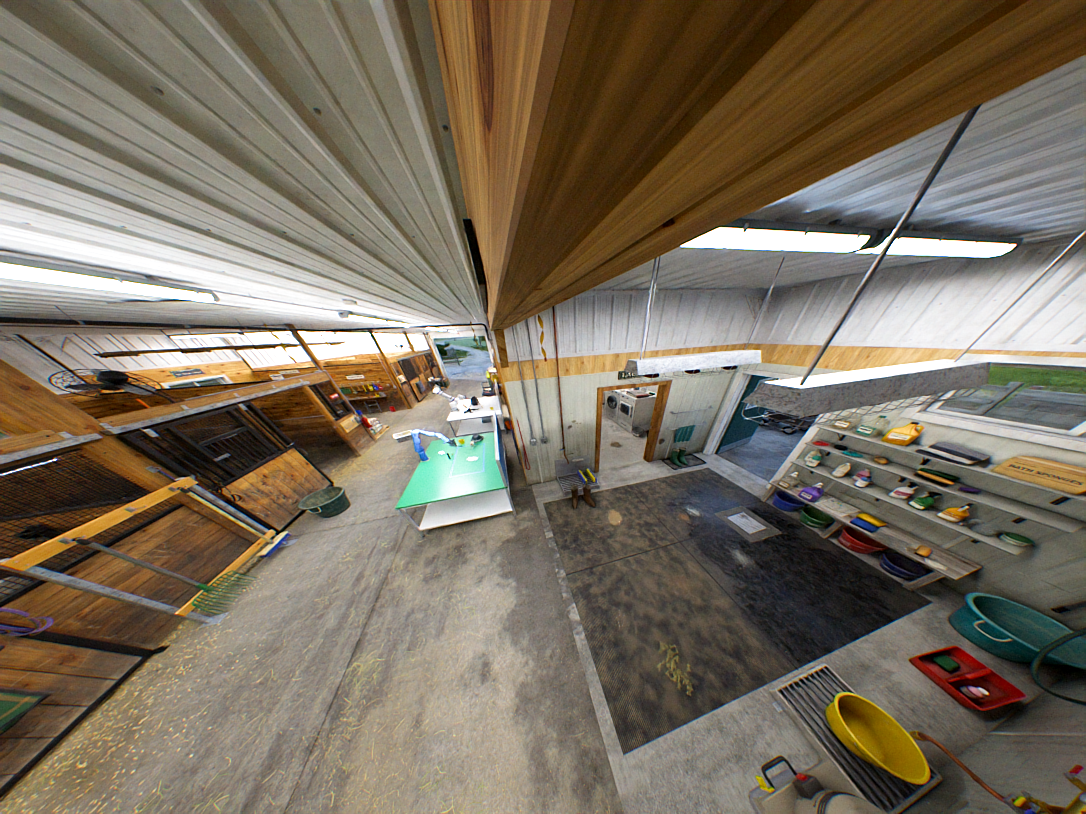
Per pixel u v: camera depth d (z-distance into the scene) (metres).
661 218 0.118
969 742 1.351
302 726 1.534
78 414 1.886
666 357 1.728
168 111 0.397
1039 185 0.782
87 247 0.879
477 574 2.456
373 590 2.353
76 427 1.864
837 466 2.662
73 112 0.395
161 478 2.236
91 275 1.021
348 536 3.029
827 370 2.553
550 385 2.884
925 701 1.501
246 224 0.782
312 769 1.377
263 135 0.459
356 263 1.220
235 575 2.584
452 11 0.132
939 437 1.979
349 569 2.585
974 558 1.954
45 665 1.519
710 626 1.931
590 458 3.865
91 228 0.754
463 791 1.285
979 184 0.769
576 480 3.760
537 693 1.621
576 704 1.564
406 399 8.333
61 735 1.513
